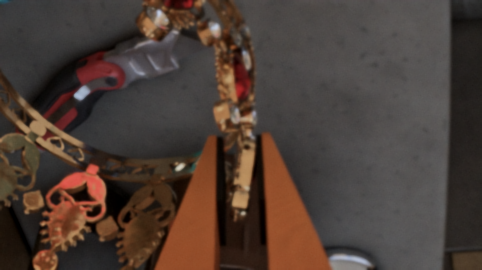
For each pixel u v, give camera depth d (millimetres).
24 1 571
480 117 1085
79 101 587
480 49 1176
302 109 583
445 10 502
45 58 602
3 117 650
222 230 253
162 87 597
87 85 582
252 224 566
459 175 1030
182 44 554
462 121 1091
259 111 593
